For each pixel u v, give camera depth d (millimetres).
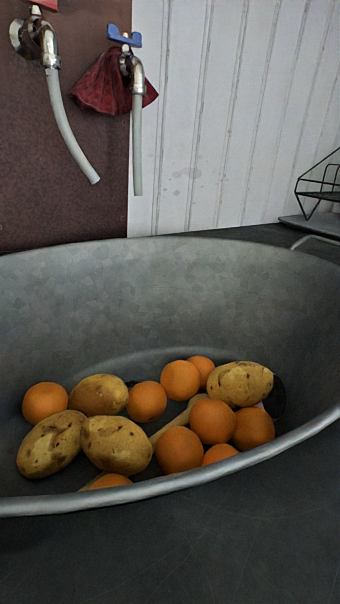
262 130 739
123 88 461
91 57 473
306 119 815
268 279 591
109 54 455
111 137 537
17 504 147
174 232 705
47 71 376
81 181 537
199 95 608
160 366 581
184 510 173
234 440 416
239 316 612
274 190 851
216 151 684
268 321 589
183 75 572
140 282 576
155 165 615
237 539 163
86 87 457
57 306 494
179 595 141
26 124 458
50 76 377
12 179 475
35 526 161
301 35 701
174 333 617
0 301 425
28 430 432
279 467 202
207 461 361
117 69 452
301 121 806
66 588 140
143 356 598
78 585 141
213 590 144
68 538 157
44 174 498
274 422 481
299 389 490
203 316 619
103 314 550
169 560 152
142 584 143
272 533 167
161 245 579
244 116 692
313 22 702
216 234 725
